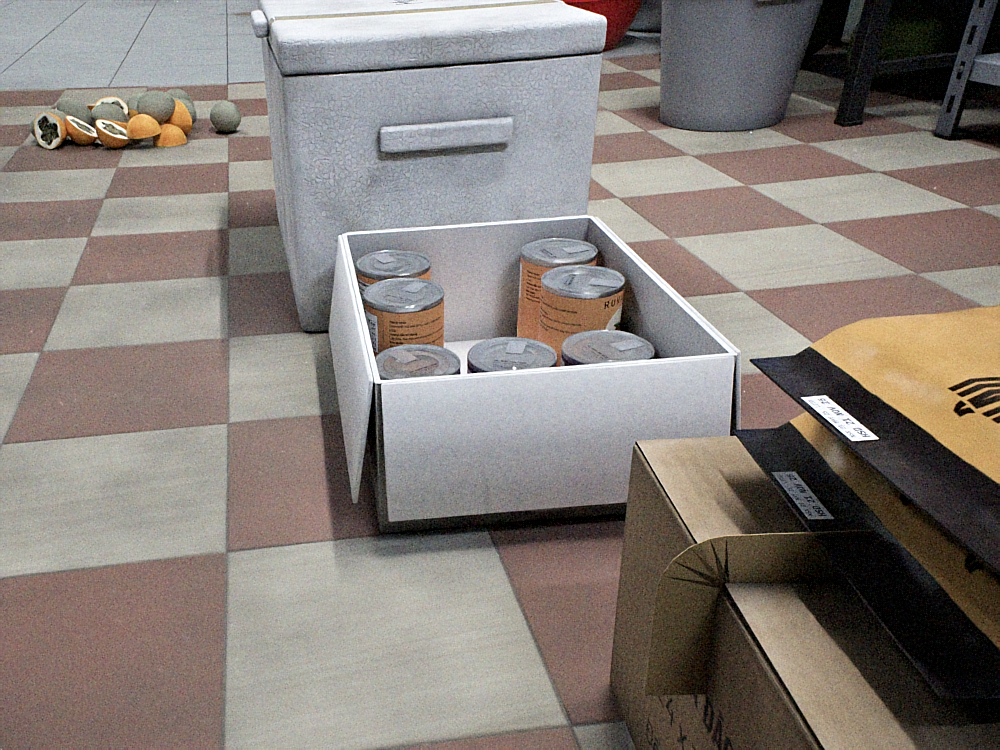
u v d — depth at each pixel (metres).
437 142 0.971
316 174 0.979
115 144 1.854
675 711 0.463
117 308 1.147
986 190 1.398
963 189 1.409
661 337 0.803
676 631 0.408
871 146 1.646
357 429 0.708
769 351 0.979
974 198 1.371
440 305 0.842
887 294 1.094
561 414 0.674
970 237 1.238
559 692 0.577
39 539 0.734
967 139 1.640
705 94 1.778
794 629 0.372
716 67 1.746
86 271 1.265
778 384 0.412
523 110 0.982
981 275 1.127
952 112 1.628
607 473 0.690
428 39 0.936
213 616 0.647
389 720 0.560
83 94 2.377
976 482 0.337
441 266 0.980
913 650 0.332
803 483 0.420
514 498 0.689
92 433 0.878
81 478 0.809
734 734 0.395
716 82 1.759
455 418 0.667
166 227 1.427
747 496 0.454
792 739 0.342
